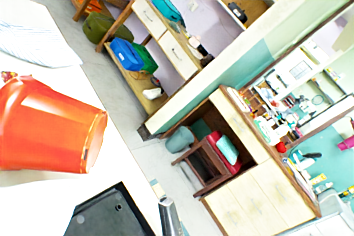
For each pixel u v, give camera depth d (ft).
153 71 7.617
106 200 1.052
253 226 5.184
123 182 1.191
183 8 7.308
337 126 5.482
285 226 4.847
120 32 7.266
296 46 5.677
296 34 5.594
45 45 1.526
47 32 1.637
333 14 5.261
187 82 5.417
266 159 4.963
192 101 5.251
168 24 5.620
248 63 5.279
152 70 7.529
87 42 6.859
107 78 6.415
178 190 5.572
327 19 5.324
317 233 4.557
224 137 5.917
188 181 6.140
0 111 0.694
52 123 0.748
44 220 0.732
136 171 1.437
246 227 5.265
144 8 5.887
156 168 5.489
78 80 1.580
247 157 6.524
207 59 5.311
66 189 0.779
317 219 4.625
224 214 5.512
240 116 5.187
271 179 4.935
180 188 5.682
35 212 0.743
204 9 6.964
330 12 5.411
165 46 5.646
